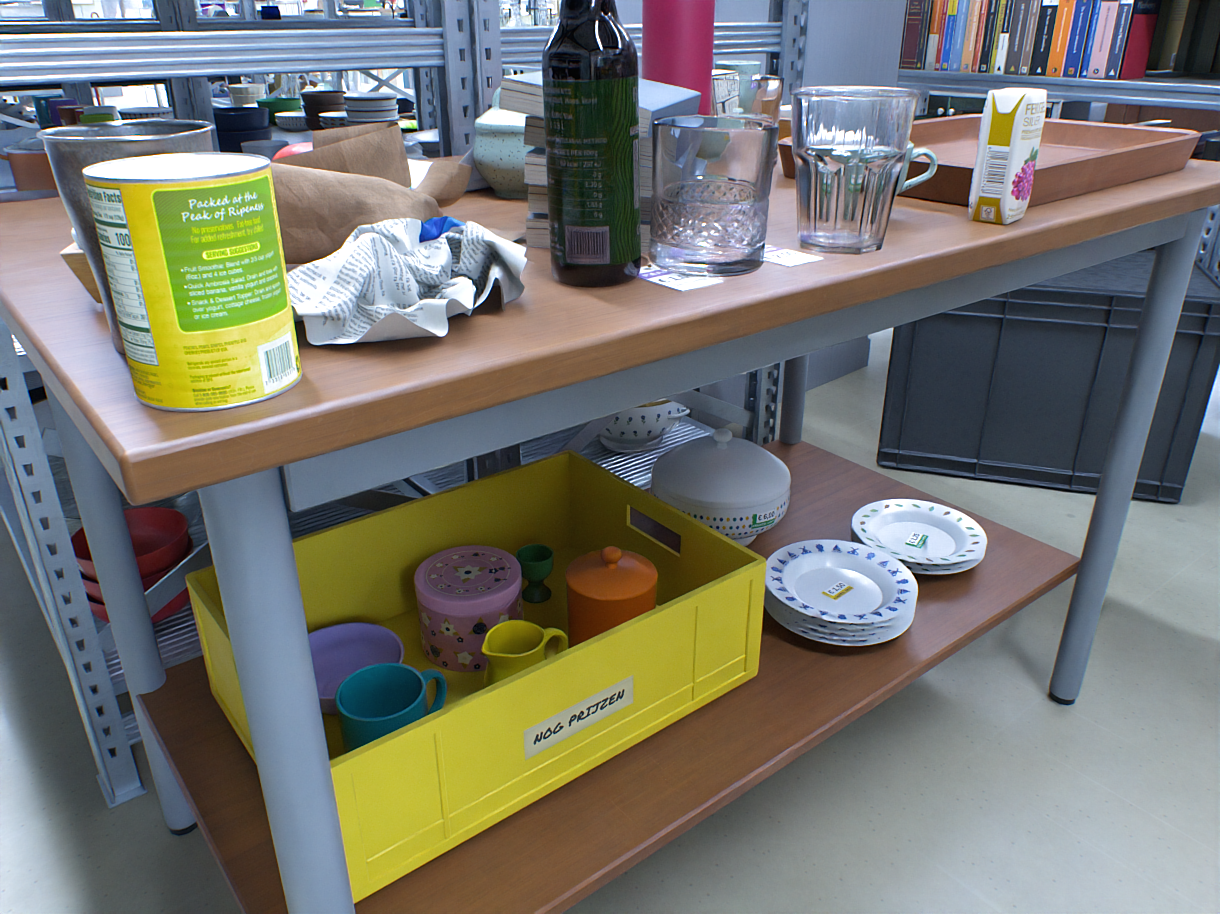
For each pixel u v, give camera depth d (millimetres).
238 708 956
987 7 2339
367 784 765
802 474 1549
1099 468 1930
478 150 879
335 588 1097
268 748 530
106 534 972
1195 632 1521
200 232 392
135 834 1156
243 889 822
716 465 1284
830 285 626
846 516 1421
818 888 1082
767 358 686
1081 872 1100
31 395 2064
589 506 1248
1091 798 1203
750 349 671
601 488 1213
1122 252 985
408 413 458
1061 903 1062
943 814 1180
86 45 932
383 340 504
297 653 514
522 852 857
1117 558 1726
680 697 996
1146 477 1908
